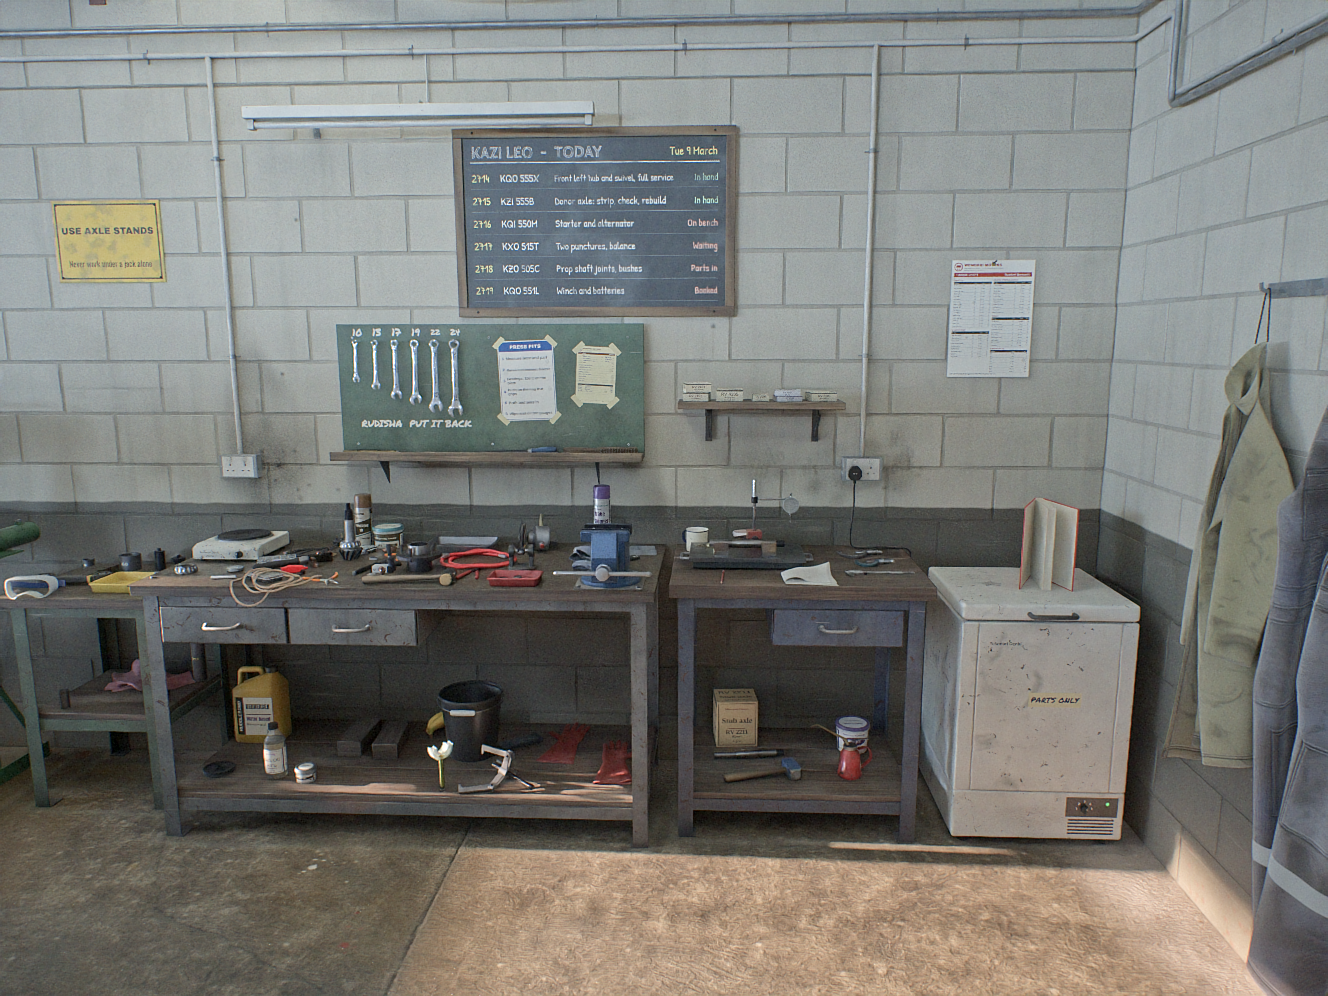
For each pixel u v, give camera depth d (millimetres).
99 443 3718
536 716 3826
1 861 3101
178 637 3121
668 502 3643
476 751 3447
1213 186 2769
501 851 3154
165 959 2609
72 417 3705
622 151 3410
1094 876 2999
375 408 3599
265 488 3716
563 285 3505
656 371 3557
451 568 3114
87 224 3566
